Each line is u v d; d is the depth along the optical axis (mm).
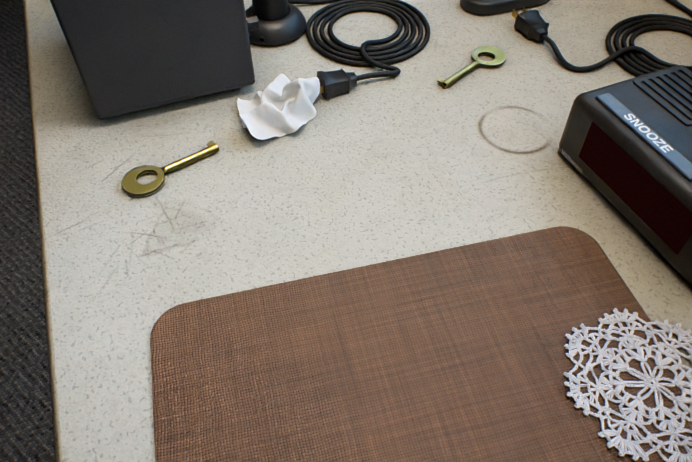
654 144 423
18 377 1191
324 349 391
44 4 680
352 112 551
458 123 539
